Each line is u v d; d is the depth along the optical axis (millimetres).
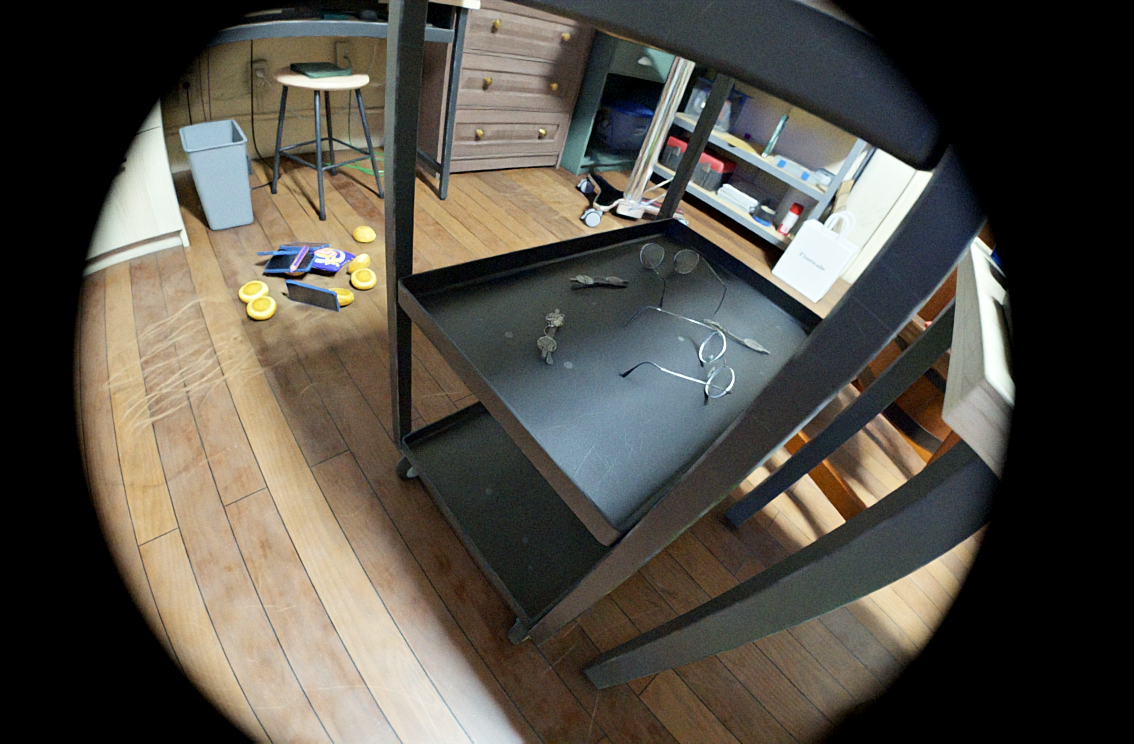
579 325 568
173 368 857
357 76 1261
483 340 501
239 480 735
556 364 502
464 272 557
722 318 674
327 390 928
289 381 918
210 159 1072
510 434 408
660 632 466
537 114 1953
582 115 2111
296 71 1187
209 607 577
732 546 892
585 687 641
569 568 674
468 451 784
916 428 810
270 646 569
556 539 704
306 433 841
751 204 2182
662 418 480
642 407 485
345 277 1218
